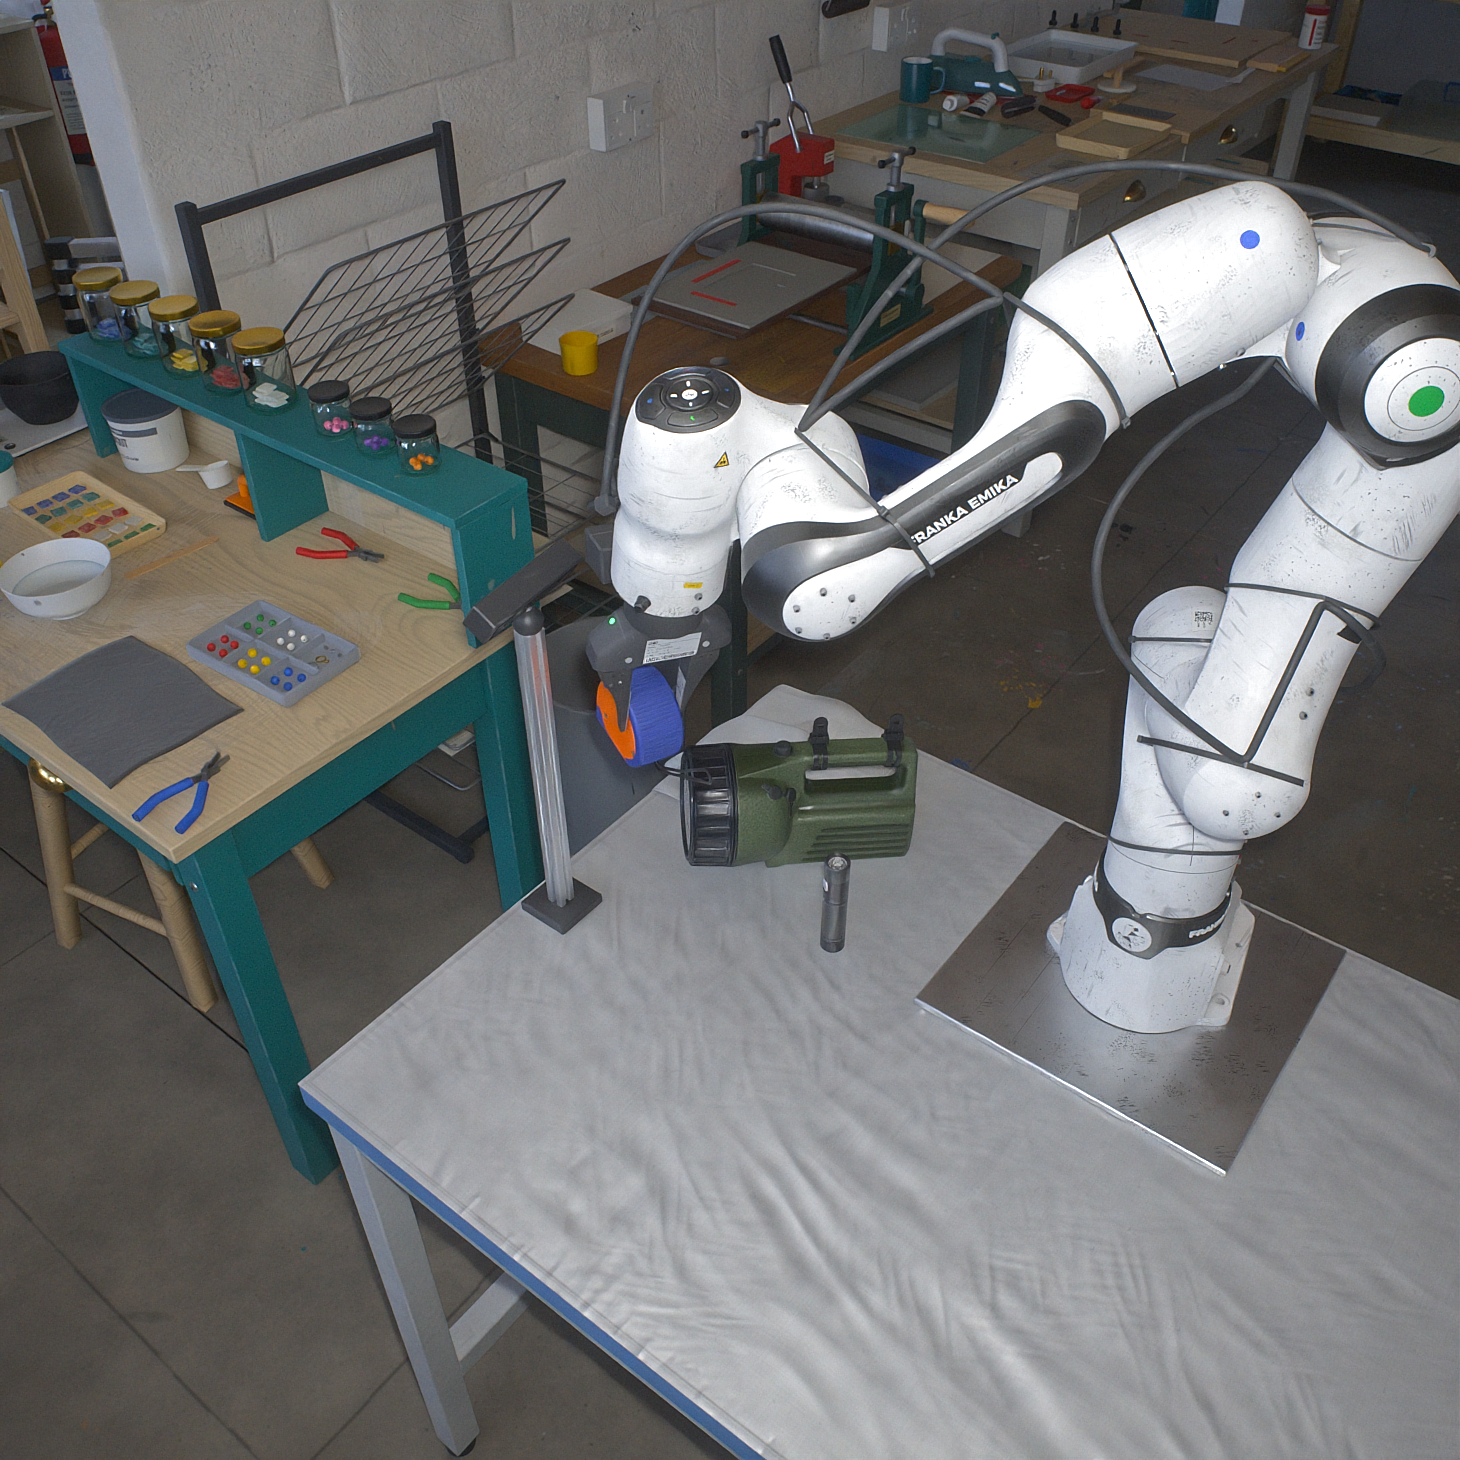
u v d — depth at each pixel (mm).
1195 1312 1045
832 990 1297
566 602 2947
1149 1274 1070
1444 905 2438
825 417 950
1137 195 3105
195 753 1617
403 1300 1433
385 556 1956
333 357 2398
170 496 2097
